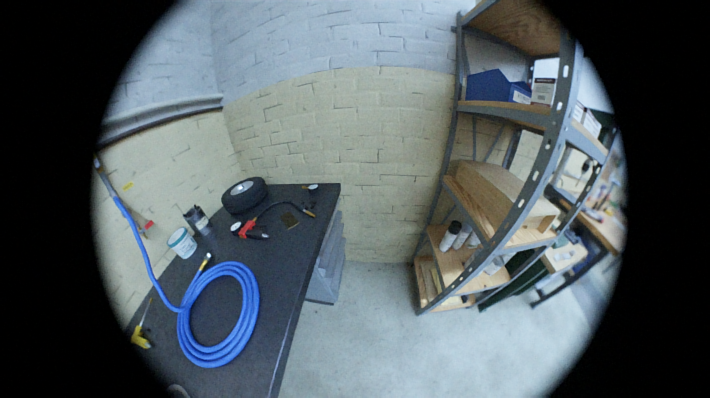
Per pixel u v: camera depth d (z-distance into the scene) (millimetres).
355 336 736
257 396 89
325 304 918
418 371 498
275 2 228
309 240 443
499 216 342
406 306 891
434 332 694
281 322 233
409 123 568
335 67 449
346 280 1108
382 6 267
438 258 685
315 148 679
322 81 487
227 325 193
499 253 309
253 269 340
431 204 817
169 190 315
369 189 797
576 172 421
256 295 266
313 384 451
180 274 259
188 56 208
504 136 503
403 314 843
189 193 424
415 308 868
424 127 569
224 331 179
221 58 353
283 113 574
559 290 353
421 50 370
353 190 810
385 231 988
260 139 656
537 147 468
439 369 477
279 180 811
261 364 147
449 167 665
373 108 548
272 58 407
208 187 540
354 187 798
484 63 331
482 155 592
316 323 806
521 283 451
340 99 533
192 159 424
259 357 158
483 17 161
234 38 303
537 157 161
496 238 293
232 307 235
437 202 793
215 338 156
